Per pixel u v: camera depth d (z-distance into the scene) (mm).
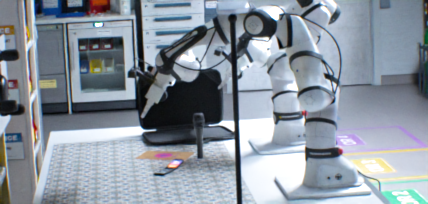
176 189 3673
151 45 9294
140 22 9903
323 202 3425
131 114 9214
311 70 3498
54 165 4114
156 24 9264
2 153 4267
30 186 5492
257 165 3981
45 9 9590
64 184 3804
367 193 3493
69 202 3553
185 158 4140
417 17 10121
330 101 3515
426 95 9496
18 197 5497
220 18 3638
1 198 4302
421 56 10196
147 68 3915
